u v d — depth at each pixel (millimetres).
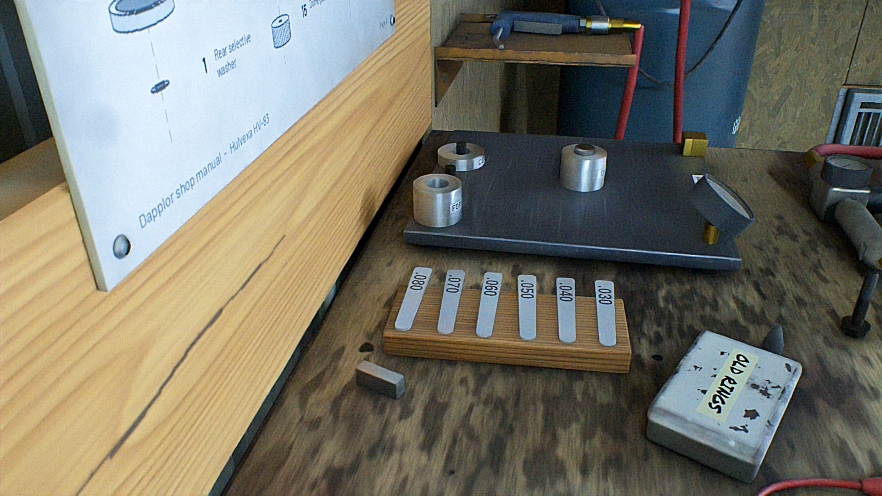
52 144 263
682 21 943
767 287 524
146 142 264
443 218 566
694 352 417
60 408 236
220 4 309
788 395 386
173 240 296
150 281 282
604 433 394
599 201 610
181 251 303
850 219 569
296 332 447
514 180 650
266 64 360
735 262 525
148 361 285
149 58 261
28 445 223
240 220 356
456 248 579
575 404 415
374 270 549
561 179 639
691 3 1389
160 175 275
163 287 291
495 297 480
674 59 1437
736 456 355
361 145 553
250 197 365
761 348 452
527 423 401
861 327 466
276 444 388
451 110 955
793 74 1985
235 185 347
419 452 382
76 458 246
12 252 209
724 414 370
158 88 268
